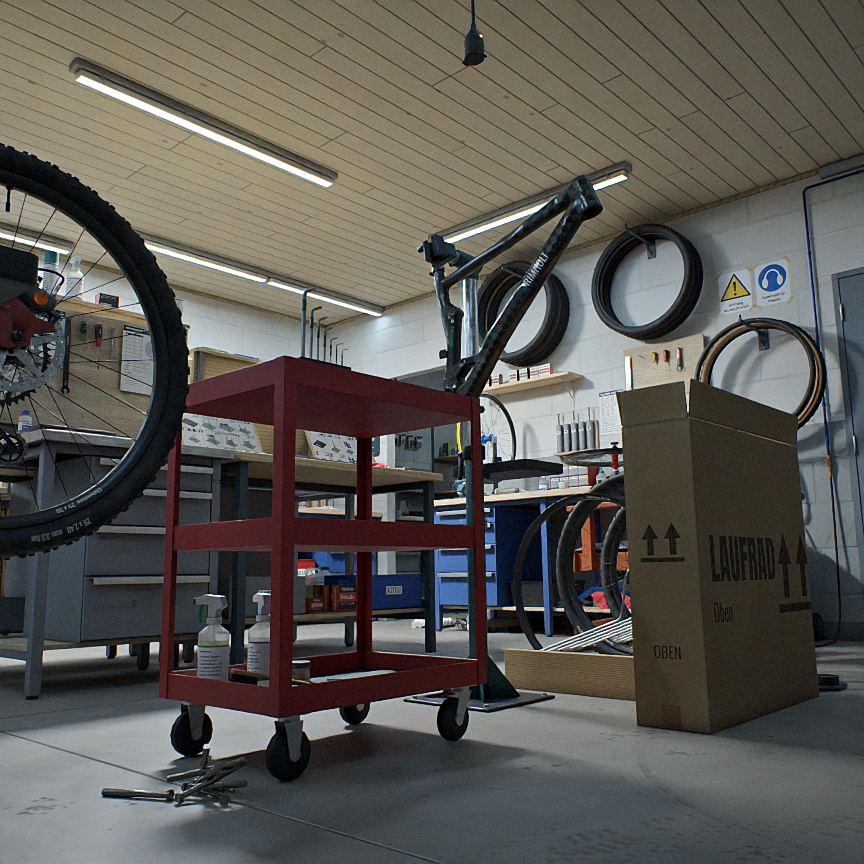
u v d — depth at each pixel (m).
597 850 1.197
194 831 1.313
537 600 5.209
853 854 1.165
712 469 2.206
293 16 3.482
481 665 2.029
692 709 2.049
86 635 2.905
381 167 4.791
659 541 2.159
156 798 1.510
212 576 3.302
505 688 2.613
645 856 1.169
